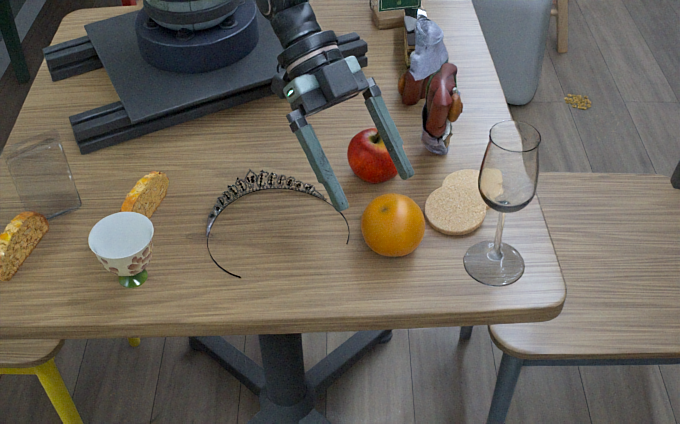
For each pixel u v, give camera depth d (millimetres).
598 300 1204
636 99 2360
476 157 1006
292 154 1021
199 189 976
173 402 1622
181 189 977
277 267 876
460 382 1638
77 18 1311
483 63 1166
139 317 828
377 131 955
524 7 2096
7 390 1647
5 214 953
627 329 1160
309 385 1541
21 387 1653
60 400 1250
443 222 908
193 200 962
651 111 2313
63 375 1676
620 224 1324
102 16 1311
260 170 999
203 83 1063
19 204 966
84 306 841
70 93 1143
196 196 967
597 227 1321
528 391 1614
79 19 1308
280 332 838
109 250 856
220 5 1051
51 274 877
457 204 923
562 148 2194
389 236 840
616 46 2585
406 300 836
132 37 1162
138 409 1610
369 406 1603
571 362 1191
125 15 1213
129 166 1013
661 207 1352
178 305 839
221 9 1054
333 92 827
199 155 1025
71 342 1742
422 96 1098
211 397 1629
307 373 1585
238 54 1094
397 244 844
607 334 1155
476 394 1615
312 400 1522
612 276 1239
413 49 1128
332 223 925
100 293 854
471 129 1049
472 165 995
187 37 1062
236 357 1628
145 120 1053
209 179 989
